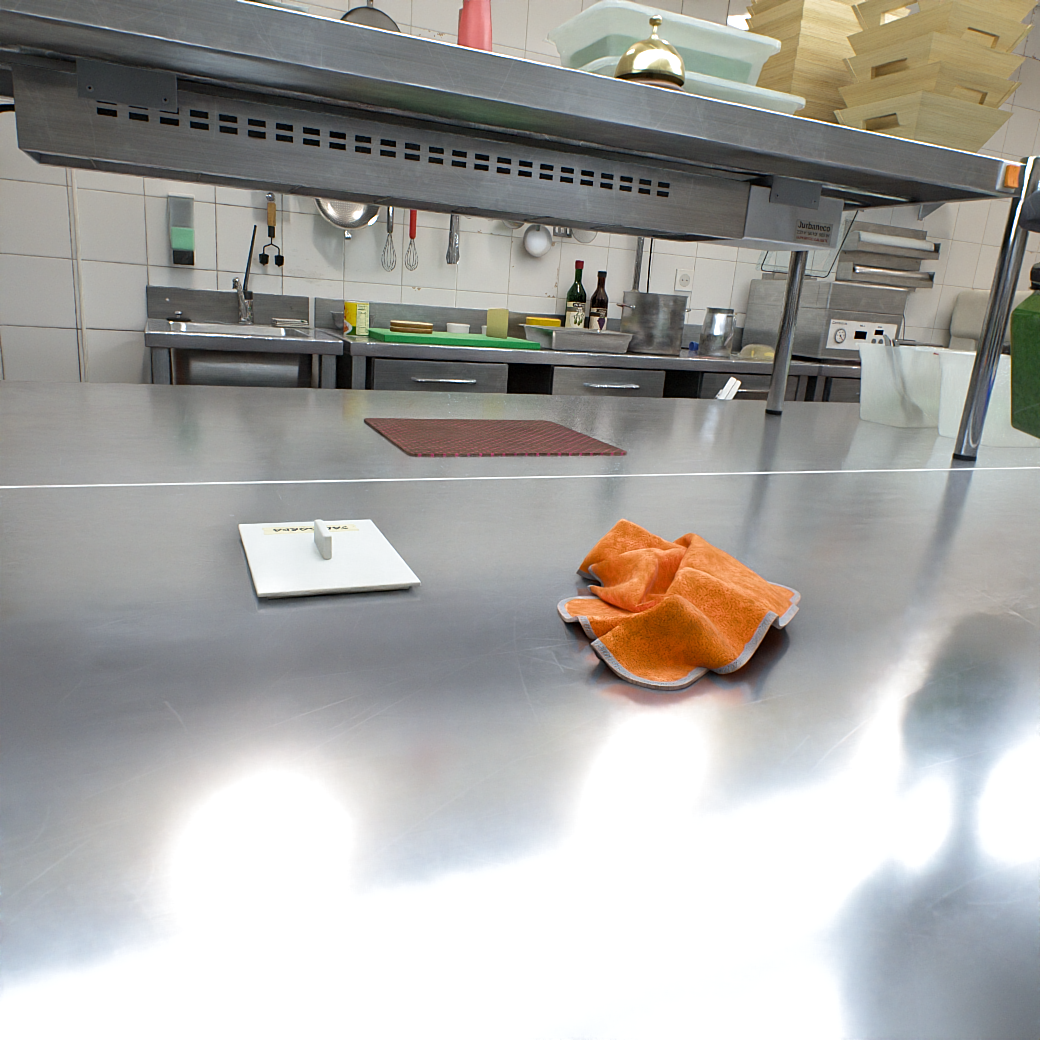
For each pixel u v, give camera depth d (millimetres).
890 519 803
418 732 350
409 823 290
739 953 243
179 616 448
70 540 555
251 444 916
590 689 401
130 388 1258
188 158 836
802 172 1272
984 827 315
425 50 759
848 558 659
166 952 227
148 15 668
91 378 2522
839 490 921
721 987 231
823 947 248
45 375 2445
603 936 246
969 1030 223
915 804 326
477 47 824
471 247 2881
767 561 634
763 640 479
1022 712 414
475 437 1061
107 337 2509
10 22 798
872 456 1176
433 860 272
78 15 650
